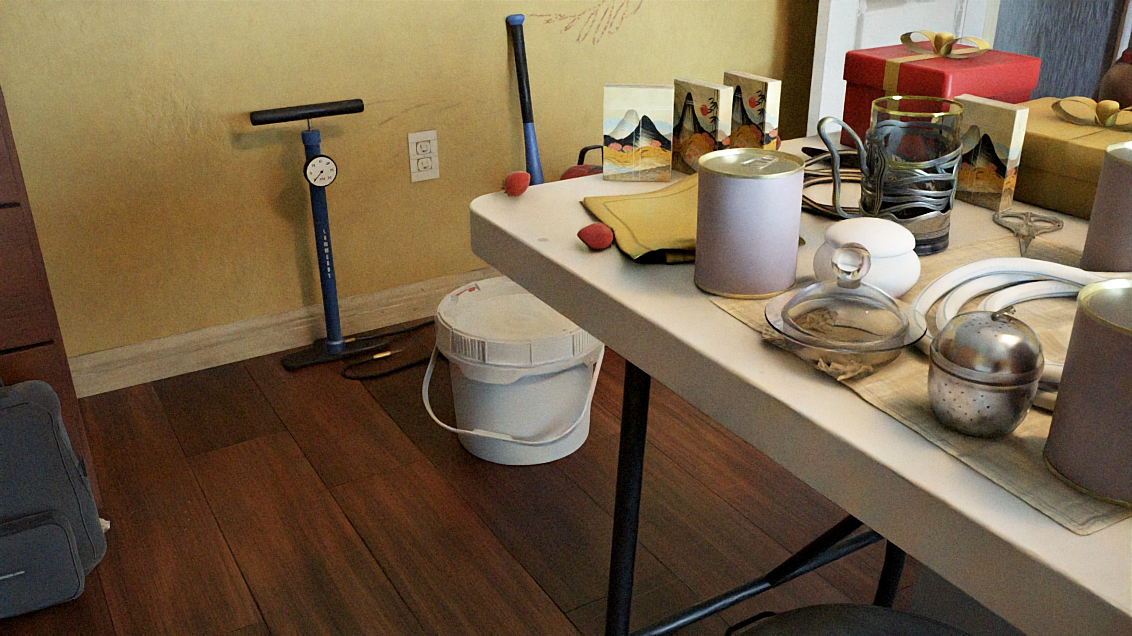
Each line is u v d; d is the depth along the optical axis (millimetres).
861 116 1077
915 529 524
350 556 1636
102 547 1577
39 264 1567
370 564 1618
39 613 1517
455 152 2374
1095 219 754
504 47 2341
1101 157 852
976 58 1035
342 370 2209
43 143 1923
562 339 1764
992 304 680
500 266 890
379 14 2164
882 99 812
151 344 2163
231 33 2024
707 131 972
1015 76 1017
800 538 1674
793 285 739
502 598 1543
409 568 1608
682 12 2558
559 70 2437
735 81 1009
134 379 2164
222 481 1834
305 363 2234
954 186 789
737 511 1745
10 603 1454
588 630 1478
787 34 2759
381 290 2401
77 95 1923
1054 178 894
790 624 1110
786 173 691
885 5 2648
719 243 716
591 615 1507
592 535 1684
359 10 2139
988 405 536
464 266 2499
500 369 1760
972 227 865
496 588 1564
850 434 559
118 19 1912
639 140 972
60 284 2030
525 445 1822
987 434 548
